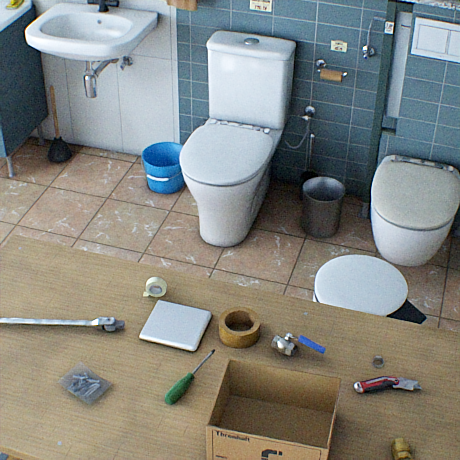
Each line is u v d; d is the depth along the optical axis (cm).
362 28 334.6
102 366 190.1
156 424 176.8
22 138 395.0
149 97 391.0
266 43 342.4
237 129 350.8
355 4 328.6
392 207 308.0
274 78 342.8
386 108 340.8
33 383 185.0
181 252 354.7
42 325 198.6
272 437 174.1
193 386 186.0
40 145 423.4
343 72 350.8
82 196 386.7
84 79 361.6
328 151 379.5
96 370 189.0
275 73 341.0
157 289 210.0
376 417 179.3
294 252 356.1
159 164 399.1
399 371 190.5
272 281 340.9
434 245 312.9
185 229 367.6
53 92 390.0
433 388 186.2
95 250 354.6
